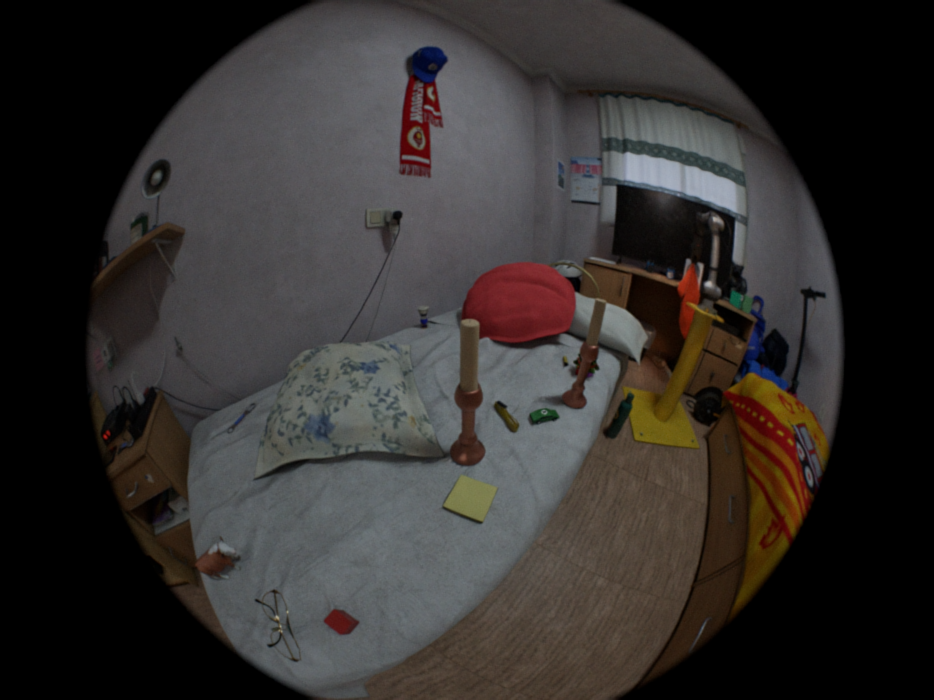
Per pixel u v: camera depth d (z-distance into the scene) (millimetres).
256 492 283
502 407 570
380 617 163
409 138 735
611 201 1433
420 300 1174
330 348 591
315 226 662
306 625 105
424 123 752
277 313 665
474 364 349
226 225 401
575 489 767
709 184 743
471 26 413
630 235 1282
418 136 751
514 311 852
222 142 220
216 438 380
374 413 432
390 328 1092
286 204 542
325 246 723
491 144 1095
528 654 221
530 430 521
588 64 623
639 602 274
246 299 554
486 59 693
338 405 431
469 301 1008
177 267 293
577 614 322
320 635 98
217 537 159
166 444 228
